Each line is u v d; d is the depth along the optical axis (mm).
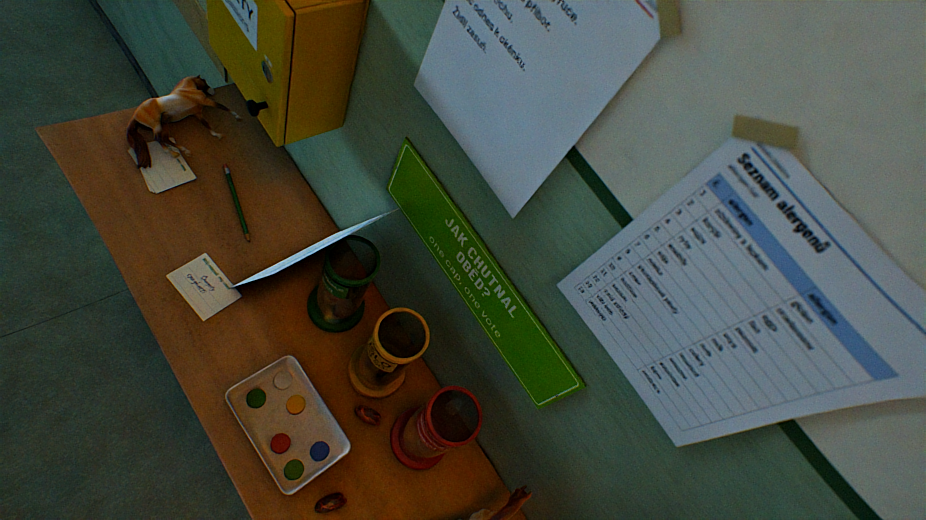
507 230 656
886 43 312
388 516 873
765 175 388
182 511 1435
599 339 600
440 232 771
